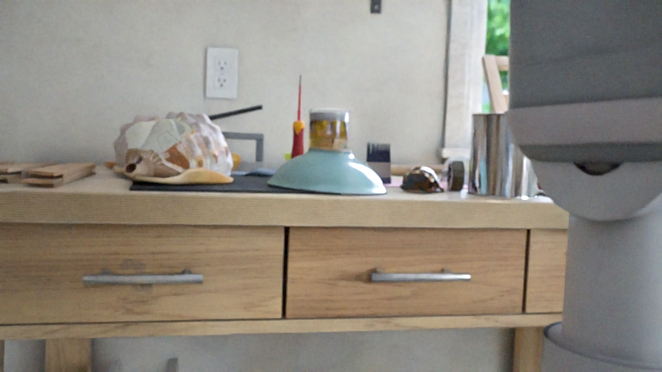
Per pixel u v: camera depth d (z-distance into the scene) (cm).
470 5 147.1
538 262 85.6
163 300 75.2
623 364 40.6
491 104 125.0
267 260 77.5
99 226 73.0
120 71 132.6
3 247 70.9
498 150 83.2
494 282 84.4
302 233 78.2
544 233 85.5
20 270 71.5
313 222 74.3
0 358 73.5
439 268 82.5
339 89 143.0
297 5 139.6
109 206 69.2
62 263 72.4
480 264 83.8
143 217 70.1
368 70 144.2
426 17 146.2
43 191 67.7
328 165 78.6
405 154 147.6
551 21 40.2
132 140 93.6
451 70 147.2
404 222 76.7
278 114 140.5
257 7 137.7
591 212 40.2
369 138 145.4
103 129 132.8
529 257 85.3
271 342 144.0
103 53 131.6
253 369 143.6
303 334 145.5
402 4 144.7
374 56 144.2
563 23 39.5
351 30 142.6
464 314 84.7
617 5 36.9
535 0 41.0
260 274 77.5
